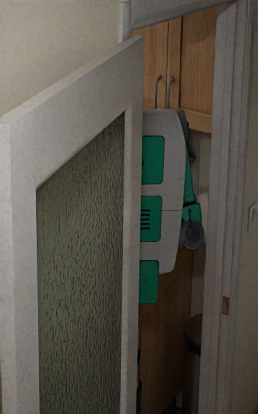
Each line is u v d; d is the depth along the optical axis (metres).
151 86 3.627
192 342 3.782
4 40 1.646
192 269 4.098
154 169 2.891
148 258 3.026
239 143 2.921
